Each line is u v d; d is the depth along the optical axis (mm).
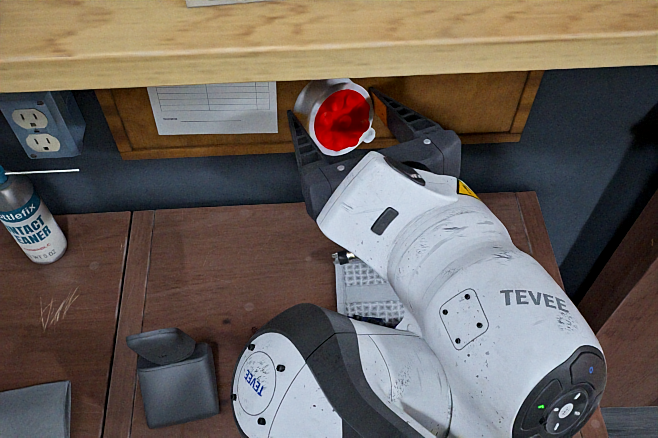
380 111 613
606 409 1260
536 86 738
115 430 712
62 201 886
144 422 717
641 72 754
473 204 440
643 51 403
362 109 618
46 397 716
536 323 357
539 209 881
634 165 900
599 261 1119
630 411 1274
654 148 872
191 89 715
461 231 418
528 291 373
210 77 398
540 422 350
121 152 787
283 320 384
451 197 435
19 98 655
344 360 352
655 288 852
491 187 922
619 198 965
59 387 727
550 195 947
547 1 407
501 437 362
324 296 806
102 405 728
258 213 876
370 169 417
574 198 957
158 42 385
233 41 385
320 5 404
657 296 872
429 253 418
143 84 399
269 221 869
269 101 737
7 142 784
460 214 427
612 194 955
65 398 719
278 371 358
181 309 795
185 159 830
